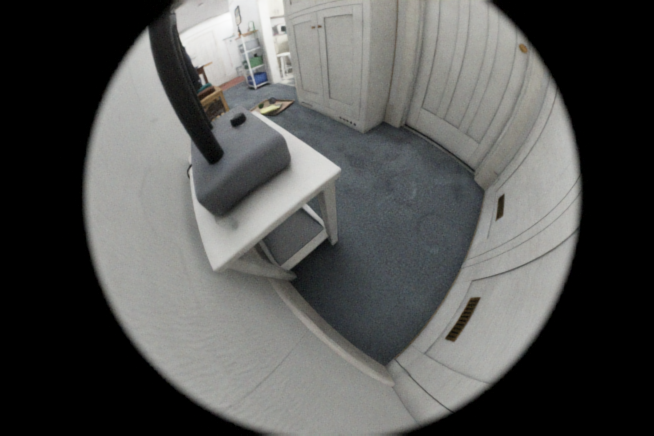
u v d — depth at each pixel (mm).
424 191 752
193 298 107
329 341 308
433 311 429
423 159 883
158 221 122
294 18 582
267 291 341
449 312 342
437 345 245
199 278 148
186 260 145
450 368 113
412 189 763
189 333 58
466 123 681
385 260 582
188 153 403
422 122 960
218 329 102
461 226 622
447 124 806
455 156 902
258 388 52
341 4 369
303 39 727
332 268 579
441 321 338
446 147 921
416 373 180
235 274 264
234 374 53
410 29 445
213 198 180
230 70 3034
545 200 126
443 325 309
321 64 821
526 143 298
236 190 206
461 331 213
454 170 828
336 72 807
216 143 182
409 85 781
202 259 189
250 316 187
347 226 675
